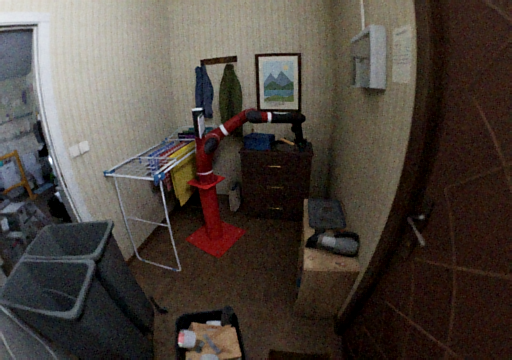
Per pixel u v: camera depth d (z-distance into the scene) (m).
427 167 0.483
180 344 0.643
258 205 2.150
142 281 1.429
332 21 1.572
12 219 1.427
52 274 0.560
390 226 0.626
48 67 0.741
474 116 0.267
